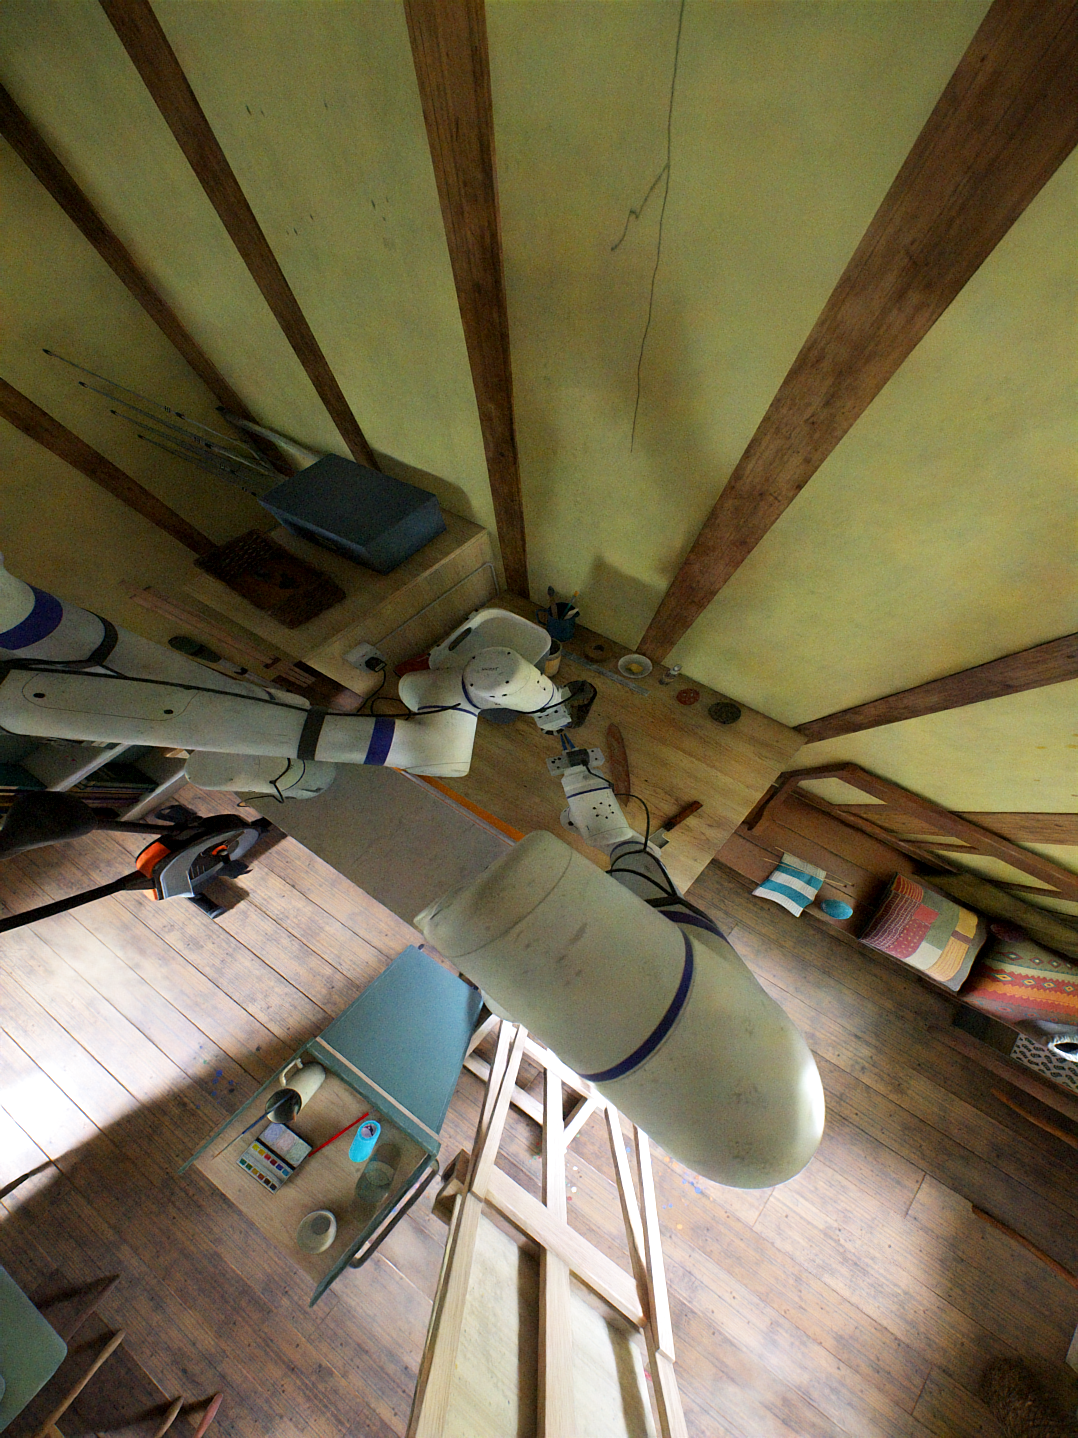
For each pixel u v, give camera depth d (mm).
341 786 1036
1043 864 941
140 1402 1173
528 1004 202
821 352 381
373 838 988
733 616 793
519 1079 1451
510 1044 1490
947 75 245
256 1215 798
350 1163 827
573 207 387
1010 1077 1235
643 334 450
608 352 486
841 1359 1203
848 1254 1285
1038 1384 1150
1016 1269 1272
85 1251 1289
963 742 765
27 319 823
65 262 808
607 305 444
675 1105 182
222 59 430
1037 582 461
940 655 619
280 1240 785
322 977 1570
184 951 1603
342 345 704
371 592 910
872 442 427
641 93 309
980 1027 1434
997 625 530
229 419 1136
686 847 947
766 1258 1282
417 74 359
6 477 952
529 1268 753
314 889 1688
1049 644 511
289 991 1552
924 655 635
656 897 418
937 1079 1450
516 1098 1391
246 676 1798
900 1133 1395
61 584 1169
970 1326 1228
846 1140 1388
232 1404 1171
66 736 353
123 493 1120
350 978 1568
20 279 787
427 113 379
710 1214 1320
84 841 1761
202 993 1550
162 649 562
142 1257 1283
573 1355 665
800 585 641
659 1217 1317
